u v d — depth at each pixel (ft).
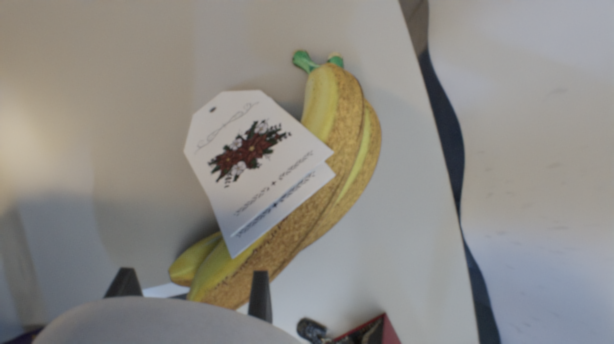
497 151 0.750
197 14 0.906
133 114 0.875
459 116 0.905
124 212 0.853
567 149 0.520
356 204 0.884
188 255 0.766
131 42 0.890
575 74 0.478
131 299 0.231
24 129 0.854
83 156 0.858
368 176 0.803
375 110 0.907
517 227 0.646
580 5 0.410
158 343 0.192
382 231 0.882
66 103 0.867
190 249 0.772
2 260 0.818
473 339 0.870
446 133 2.625
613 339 0.444
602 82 0.428
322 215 0.649
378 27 0.927
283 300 0.856
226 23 0.907
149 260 0.846
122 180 0.859
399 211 0.888
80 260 0.835
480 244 0.816
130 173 0.862
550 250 0.553
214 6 0.910
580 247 0.473
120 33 0.891
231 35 0.905
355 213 0.882
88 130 0.865
